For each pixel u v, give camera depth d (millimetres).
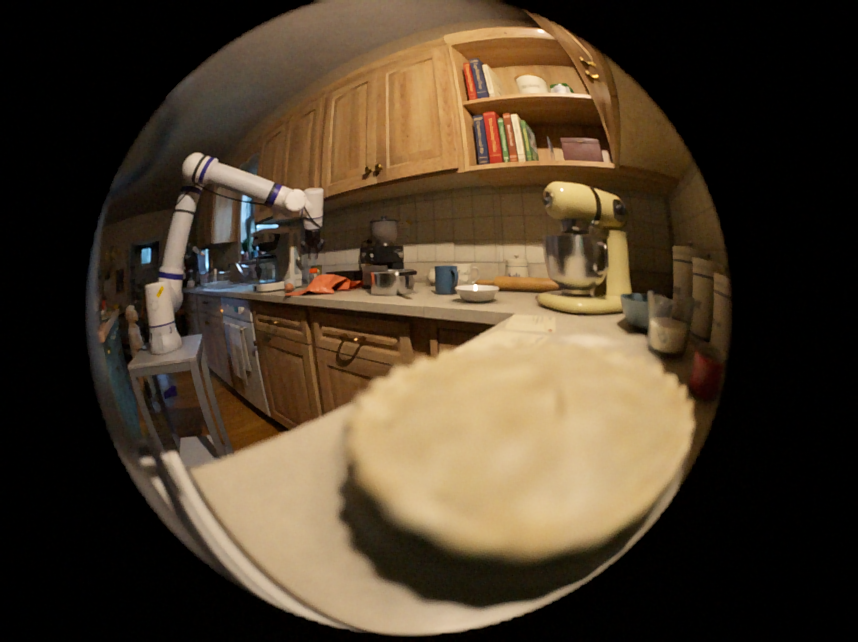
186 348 968
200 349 1076
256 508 133
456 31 1131
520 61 962
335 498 158
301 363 1379
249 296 1551
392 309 955
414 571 98
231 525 108
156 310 851
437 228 1530
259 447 205
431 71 1012
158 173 2578
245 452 194
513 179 1130
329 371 1261
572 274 674
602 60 162
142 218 4102
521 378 165
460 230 1459
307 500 152
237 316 1777
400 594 80
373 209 1749
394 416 165
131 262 3742
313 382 1338
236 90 1603
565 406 125
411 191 1493
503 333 539
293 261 1599
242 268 2908
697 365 186
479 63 896
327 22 974
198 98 1352
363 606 68
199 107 1547
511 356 215
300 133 1572
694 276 329
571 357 182
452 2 755
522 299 933
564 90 782
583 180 971
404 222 1637
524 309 763
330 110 1394
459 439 127
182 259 1070
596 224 697
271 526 120
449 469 111
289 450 208
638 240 947
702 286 294
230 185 1011
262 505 138
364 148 1305
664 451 81
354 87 1271
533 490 91
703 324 295
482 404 144
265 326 1537
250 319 1646
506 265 1229
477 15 919
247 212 2880
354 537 124
